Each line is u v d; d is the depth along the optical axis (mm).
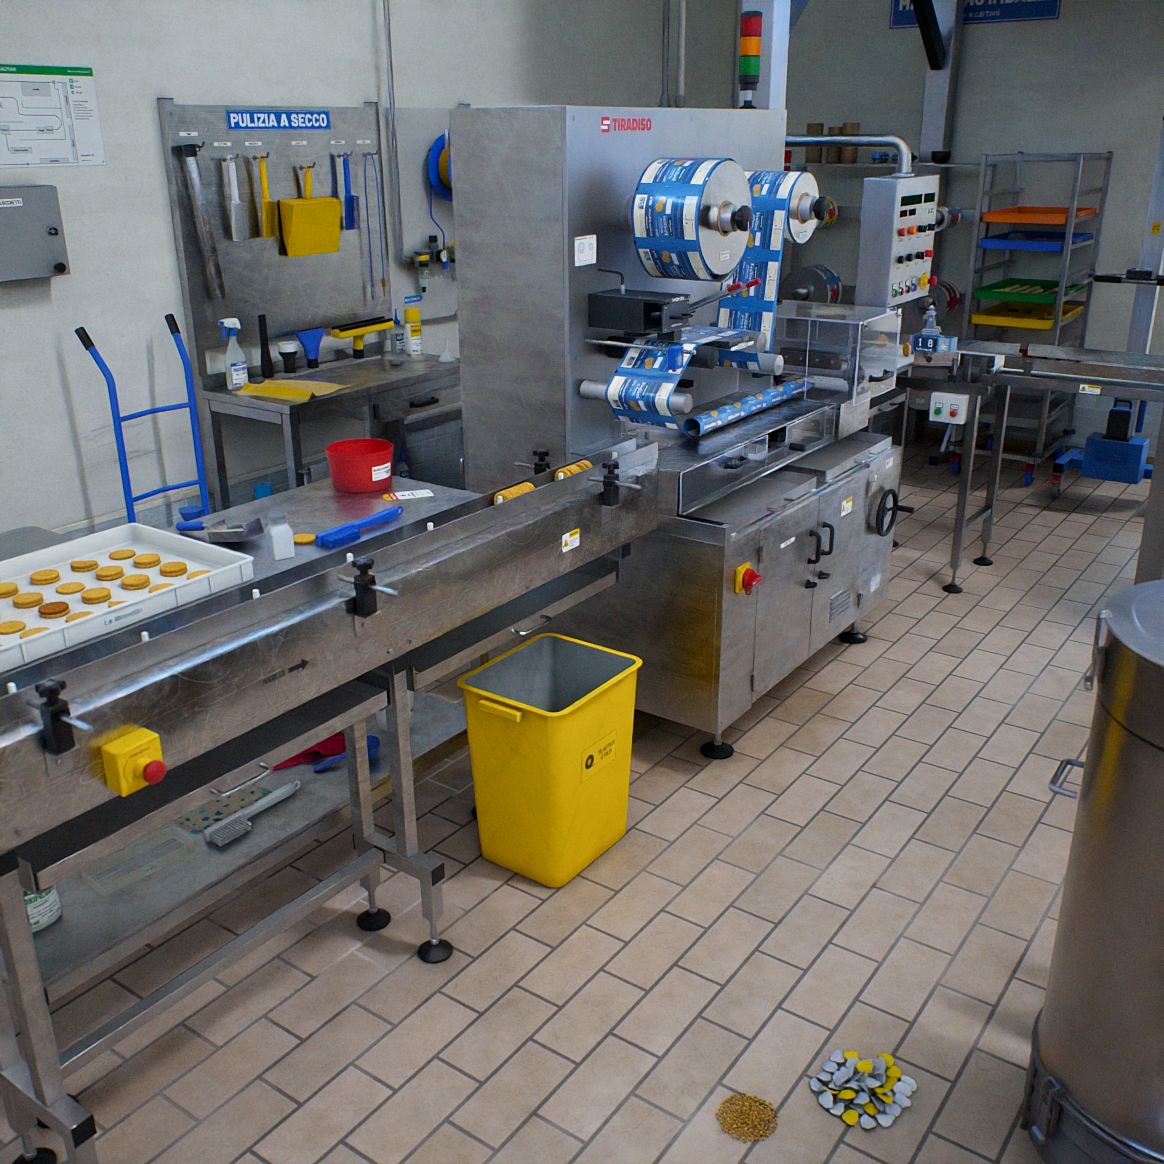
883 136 3980
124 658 1915
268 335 4497
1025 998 2477
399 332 5134
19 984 1825
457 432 5579
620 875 2901
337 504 2811
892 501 4019
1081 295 6221
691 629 3186
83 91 3748
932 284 4165
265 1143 2140
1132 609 1796
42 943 2216
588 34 5782
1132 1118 1841
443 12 4958
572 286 3103
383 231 4874
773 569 3321
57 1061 1913
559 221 3043
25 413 3813
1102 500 5776
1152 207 5325
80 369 3939
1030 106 6094
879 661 4053
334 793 2711
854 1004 2465
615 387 3143
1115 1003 1817
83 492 4041
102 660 1882
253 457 4615
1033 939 2656
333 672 2246
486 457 3442
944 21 6082
